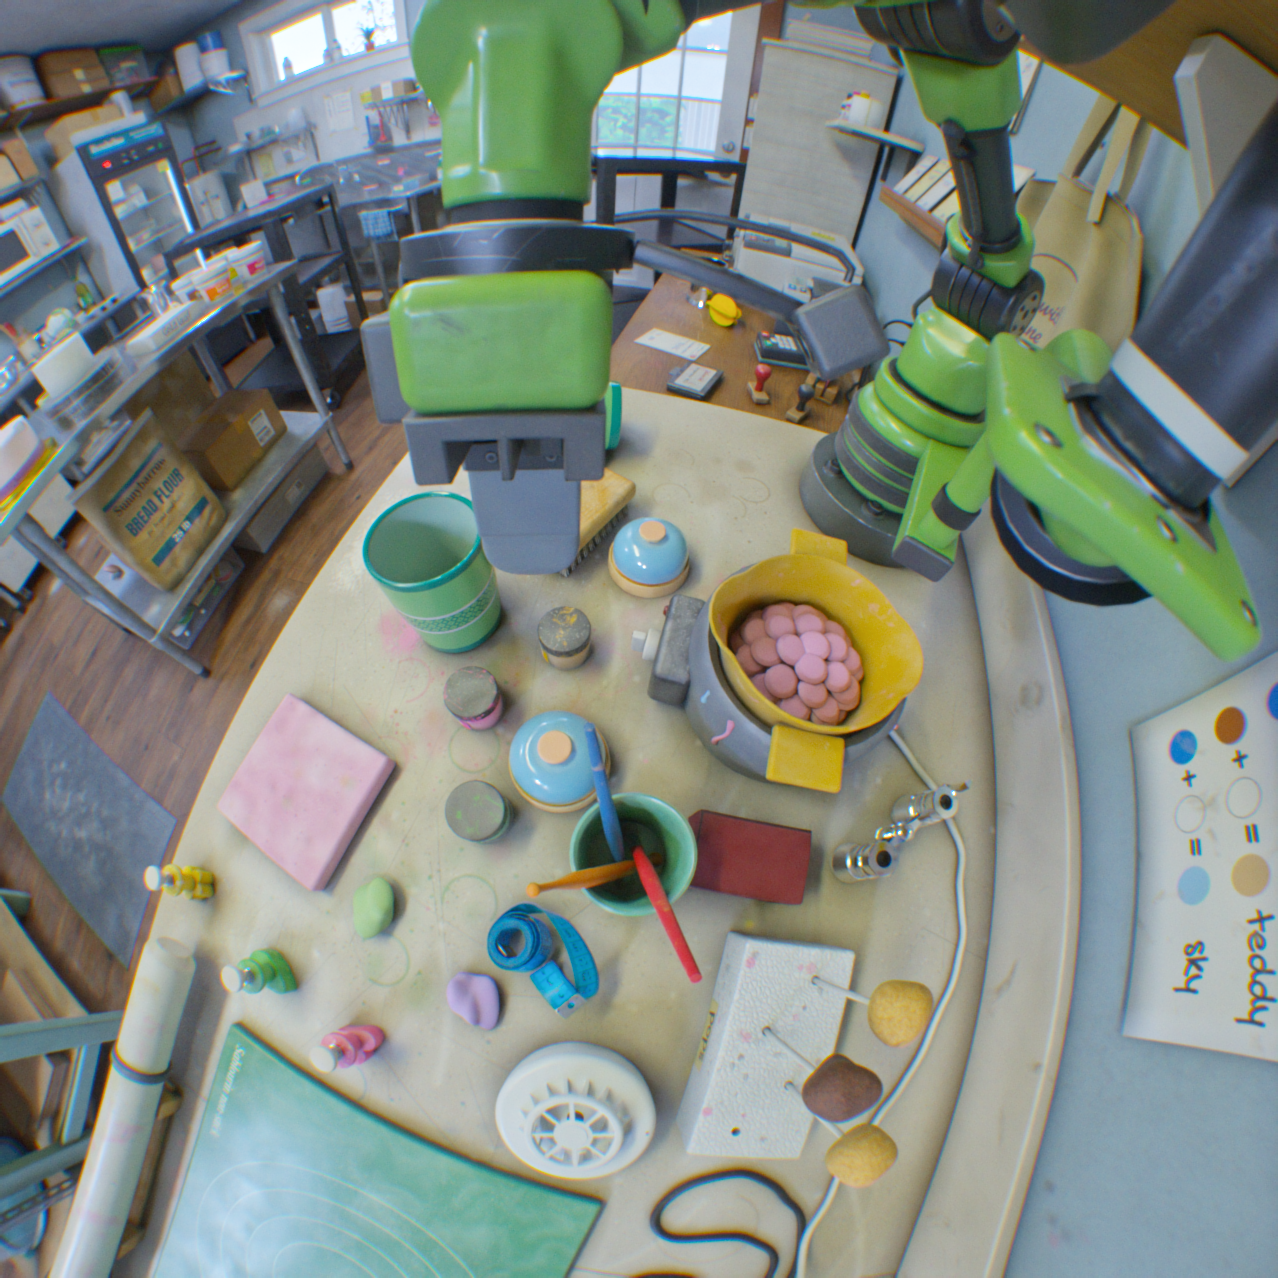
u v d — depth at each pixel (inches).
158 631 39.93
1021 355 2.45
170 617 41.39
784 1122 6.82
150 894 33.71
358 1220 5.03
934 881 11.58
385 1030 8.99
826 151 37.32
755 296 4.43
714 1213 6.30
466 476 19.46
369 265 96.21
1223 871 4.08
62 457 22.34
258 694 13.82
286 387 72.38
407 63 48.86
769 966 9.02
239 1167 5.09
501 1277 4.55
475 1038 9.20
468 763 13.24
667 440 21.17
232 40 34.18
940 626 16.47
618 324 82.20
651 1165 7.33
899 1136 7.20
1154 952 4.88
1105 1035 4.96
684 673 12.46
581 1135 6.71
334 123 59.87
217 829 11.26
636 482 19.54
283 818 11.19
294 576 57.79
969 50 2.73
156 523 38.12
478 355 3.77
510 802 12.73
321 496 65.96
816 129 35.19
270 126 54.86
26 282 36.60
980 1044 8.22
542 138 3.09
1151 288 7.06
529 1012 9.72
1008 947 9.40
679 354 34.52
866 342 4.36
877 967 10.33
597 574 16.96
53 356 19.14
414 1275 4.19
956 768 13.49
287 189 73.30
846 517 17.04
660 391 31.46
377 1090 7.93
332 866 10.98
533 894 6.94
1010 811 11.87
